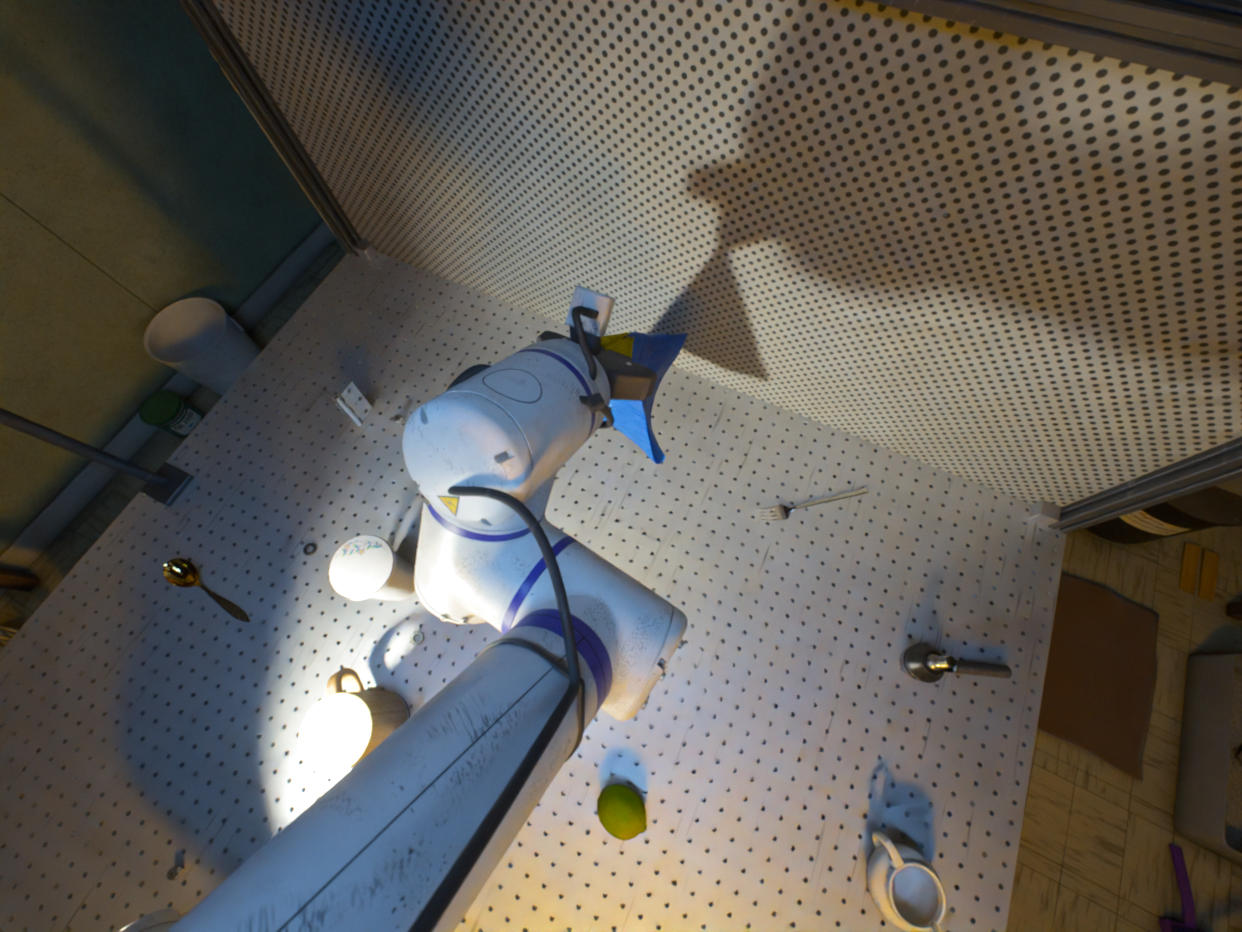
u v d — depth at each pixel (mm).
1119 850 1252
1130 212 449
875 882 629
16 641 806
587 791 715
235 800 720
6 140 1184
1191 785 1266
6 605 1525
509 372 385
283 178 1786
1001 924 652
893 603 804
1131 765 1310
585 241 787
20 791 727
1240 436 587
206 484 902
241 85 787
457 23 573
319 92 762
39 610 823
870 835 690
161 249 1547
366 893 195
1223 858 1242
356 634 801
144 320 1584
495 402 347
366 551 716
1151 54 343
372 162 849
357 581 701
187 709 764
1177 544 1533
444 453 350
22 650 800
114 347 1542
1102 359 580
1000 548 834
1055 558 826
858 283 636
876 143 491
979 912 657
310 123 833
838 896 666
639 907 665
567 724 312
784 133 520
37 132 1222
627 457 907
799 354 794
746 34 461
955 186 493
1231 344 506
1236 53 331
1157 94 380
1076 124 414
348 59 685
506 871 682
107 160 1355
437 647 791
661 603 420
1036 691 753
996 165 463
